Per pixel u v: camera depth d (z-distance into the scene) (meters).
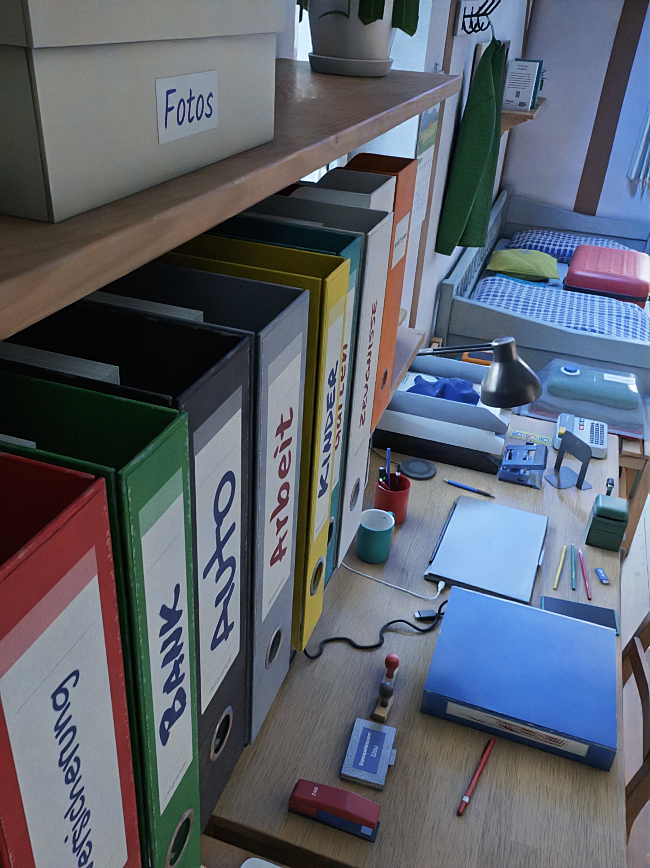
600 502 1.740
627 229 4.684
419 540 1.754
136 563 0.292
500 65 2.585
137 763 0.350
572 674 1.362
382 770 1.215
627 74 4.370
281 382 0.427
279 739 1.270
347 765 1.219
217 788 0.495
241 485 0.412
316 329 0.476
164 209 0.358
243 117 0.479
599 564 1.722
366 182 0.777
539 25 4.395
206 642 0.413
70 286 0.296
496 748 1.283
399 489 1.826
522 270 4.142
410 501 1.887
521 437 2.198
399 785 1.212
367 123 0.645
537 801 1.205
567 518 1.868
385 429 2.057
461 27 2.322
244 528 0.433
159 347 0.396
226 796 1.177
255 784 1.197
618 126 4.503
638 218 4.698
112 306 0.401
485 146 2.667
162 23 0.364
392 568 1.662
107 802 0.325
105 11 0.322
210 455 0.361
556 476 2.026
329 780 1.211
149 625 0.316
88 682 0.285
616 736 1.254
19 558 0.227
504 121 3.766
